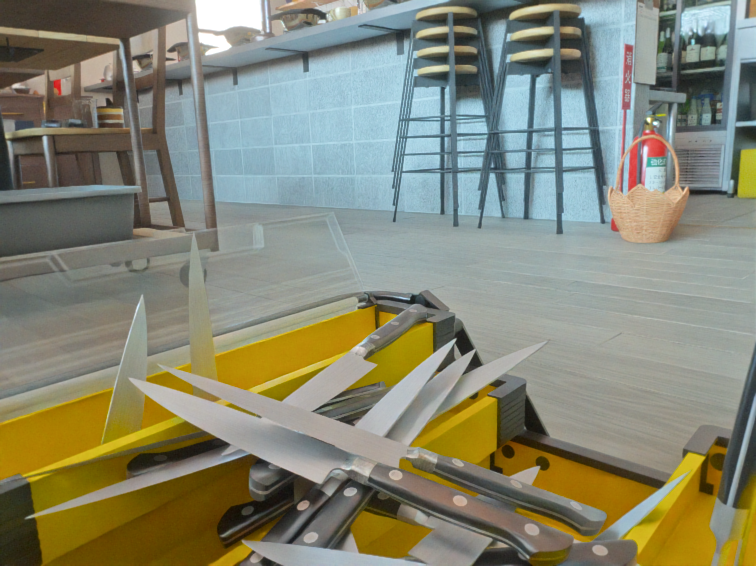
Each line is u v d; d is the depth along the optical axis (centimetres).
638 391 85.5
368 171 360.9
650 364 95.6
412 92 283.2
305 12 343.6
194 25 150.9
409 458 35.1
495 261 185.8
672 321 117.7
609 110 255.4
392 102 338.4
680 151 382.0
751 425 20.7
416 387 41.0
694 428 74.0
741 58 329.9
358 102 356.5
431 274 170.6
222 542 33.8
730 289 140.6
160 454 34.4
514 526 30.2
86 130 197.2
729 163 344.7
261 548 29.7
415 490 31.7
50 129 188.5
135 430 39.9
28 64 218.0
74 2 135.6
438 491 31.8
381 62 338.7
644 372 92.4
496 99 251.8
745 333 109.0
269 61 407.5
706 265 168.1
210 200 160.1
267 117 420.0
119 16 150.4
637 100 250.1
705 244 201.1
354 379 42.9
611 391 85.9
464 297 143.0
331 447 34.7
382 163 351.8
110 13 147.0
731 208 299.5
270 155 425.2
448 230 259.6
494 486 34.8
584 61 247.2
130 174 242.5
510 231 249.3
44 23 154.8
